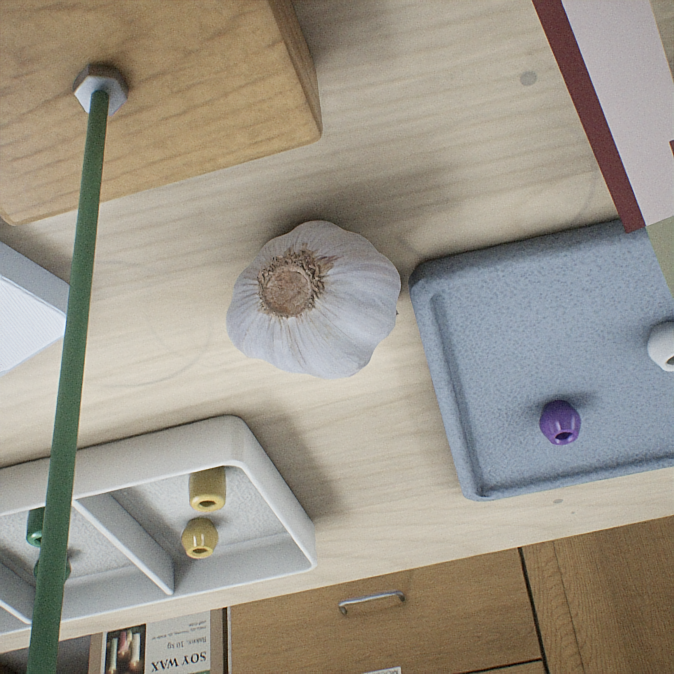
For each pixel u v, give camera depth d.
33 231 0.342
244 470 0.428
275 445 0.463
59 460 0.183
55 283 0.357
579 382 0.436
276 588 0.586
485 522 0.543
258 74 0.258
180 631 1.977
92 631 0.610
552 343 0.411
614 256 0.372
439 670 1.681
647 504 0.544
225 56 0.253
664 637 1.610
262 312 0.327
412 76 0.305
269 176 0.332
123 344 0.394
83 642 2.204
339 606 1.767
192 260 0.360
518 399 0.442
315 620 1.796
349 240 0.329
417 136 0.324
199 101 0.263
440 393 0.421
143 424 0.439
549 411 0.440
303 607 1.817
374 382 0.430
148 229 0.346
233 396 0.429
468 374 0.423
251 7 0.243
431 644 1.711
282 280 0.326
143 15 0.242
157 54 0.251
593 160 0.339
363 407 0.445
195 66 0.255
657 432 0.475
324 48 0.294
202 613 1.986
